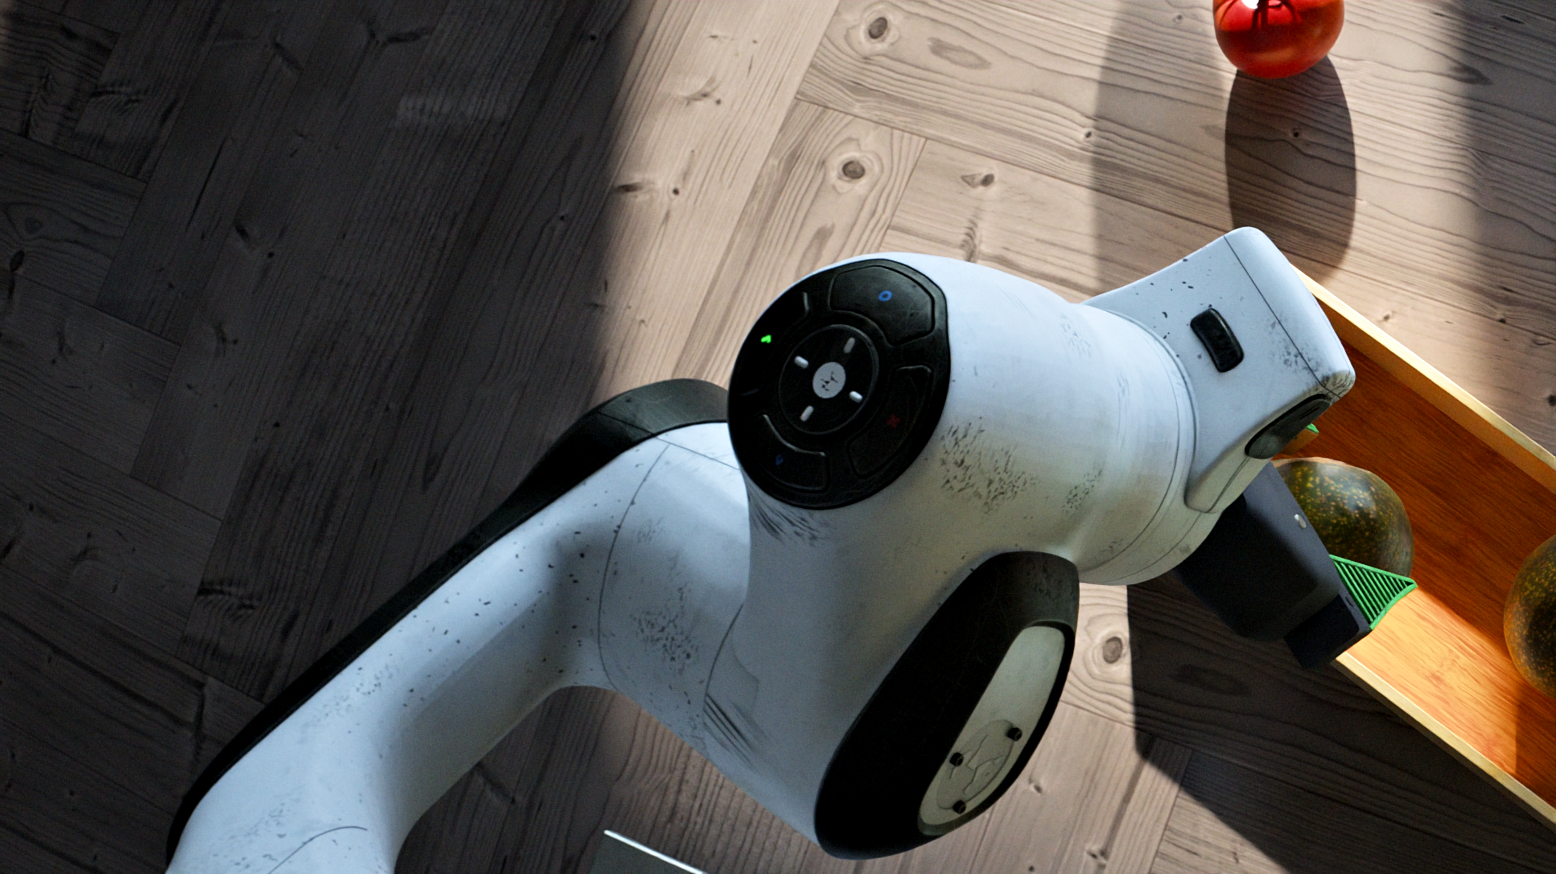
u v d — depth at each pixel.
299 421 1.137
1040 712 0.617
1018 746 0.616
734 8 1.186
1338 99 1.171
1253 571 0.740
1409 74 1.174
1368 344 1.102
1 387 1.143
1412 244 1.154
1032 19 1.183
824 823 0.575
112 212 1.167
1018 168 1.164
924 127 1.170
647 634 0.585
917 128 1.169
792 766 0.568
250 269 1.157
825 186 1.163
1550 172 1.163
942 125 1.170
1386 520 0.898
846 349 0.535
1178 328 0.666
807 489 0.530
